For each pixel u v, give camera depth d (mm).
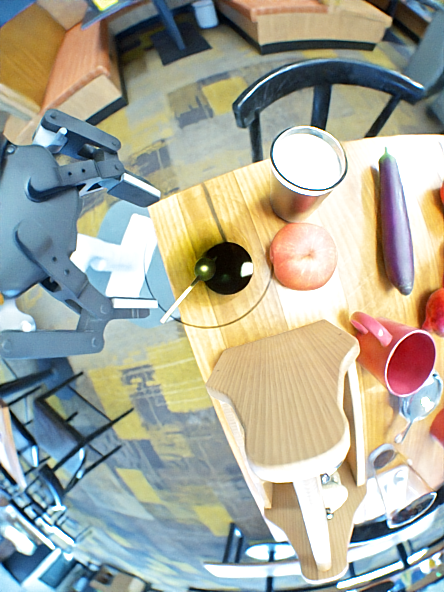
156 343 1147
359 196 264
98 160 115
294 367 174
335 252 220
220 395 177
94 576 1685
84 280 96
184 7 815
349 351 160
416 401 242
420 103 707
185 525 1292
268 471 76
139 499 1339
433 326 220
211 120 995
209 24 863
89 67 648
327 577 80
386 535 280
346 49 744
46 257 78
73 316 1247
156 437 1212
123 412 1239
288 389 141
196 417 1146
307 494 86
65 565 2295
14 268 68
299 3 399
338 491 159
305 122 908
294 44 768
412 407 240
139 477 1294
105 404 1263
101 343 106
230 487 1160
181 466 1206
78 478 827
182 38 941
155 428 1205
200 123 1007
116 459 1314
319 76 277
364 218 266
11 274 67
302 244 216
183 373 1134
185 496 1237
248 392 158
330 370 144
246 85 935
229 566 750
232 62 925
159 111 1040
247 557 1243
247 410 132
